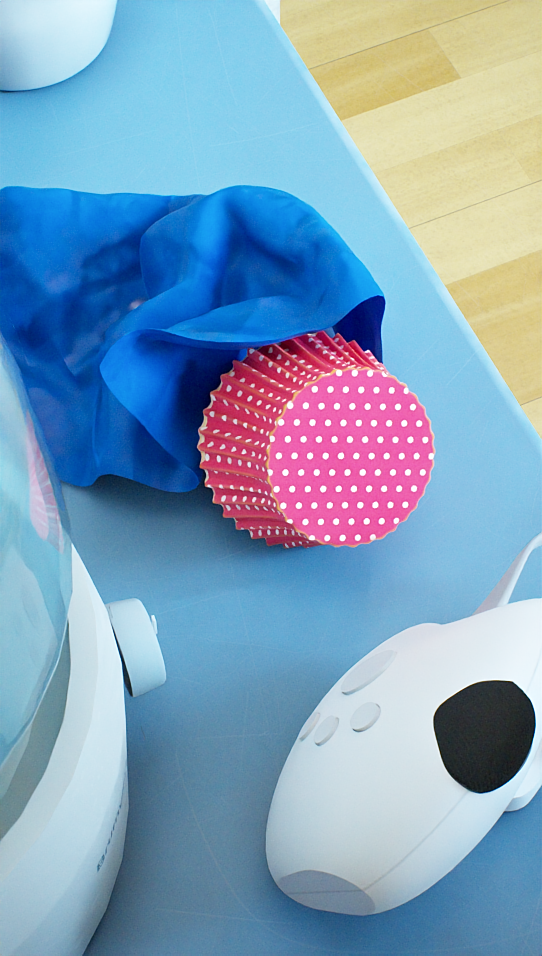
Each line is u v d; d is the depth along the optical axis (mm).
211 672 668
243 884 632
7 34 755
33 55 769
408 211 1831
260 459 639
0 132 784
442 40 1933
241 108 789
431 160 1860
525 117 1885
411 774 565
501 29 1940
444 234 1818
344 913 591
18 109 789
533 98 1896
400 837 562
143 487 704
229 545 692
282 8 1955
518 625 592
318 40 1935
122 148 779
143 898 629
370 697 591
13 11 746
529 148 1866
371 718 582
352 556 689
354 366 646
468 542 692
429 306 741
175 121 786
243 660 670
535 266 1799
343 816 571
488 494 701
